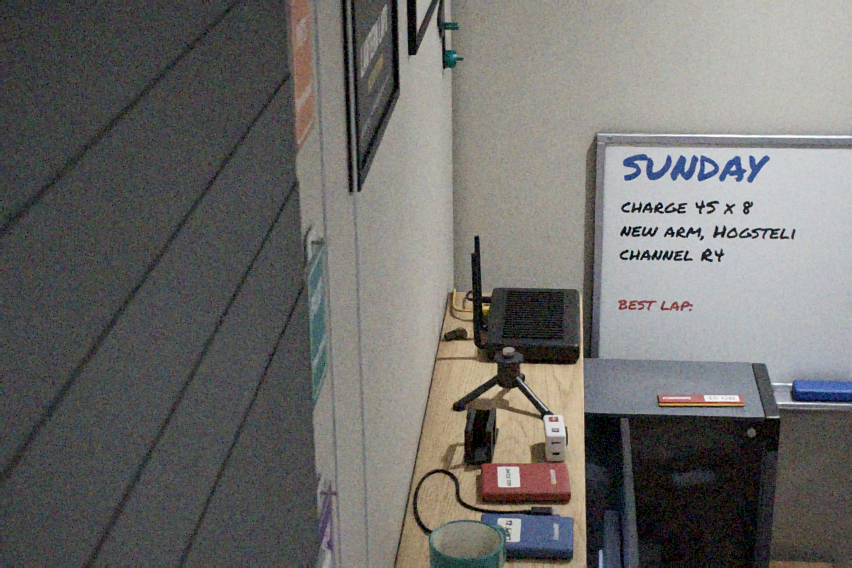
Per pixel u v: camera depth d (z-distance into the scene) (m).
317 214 1.114
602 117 2.424
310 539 0.999
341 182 1.233
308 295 1.051
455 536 1.597
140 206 0.594
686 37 2.362
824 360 2.540
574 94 2.414
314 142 1.095
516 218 2.505
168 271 0.634
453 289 2.422
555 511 1.778
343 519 1.281
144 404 0.601
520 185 2.482
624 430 2.200
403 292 1.737
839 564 2.674
